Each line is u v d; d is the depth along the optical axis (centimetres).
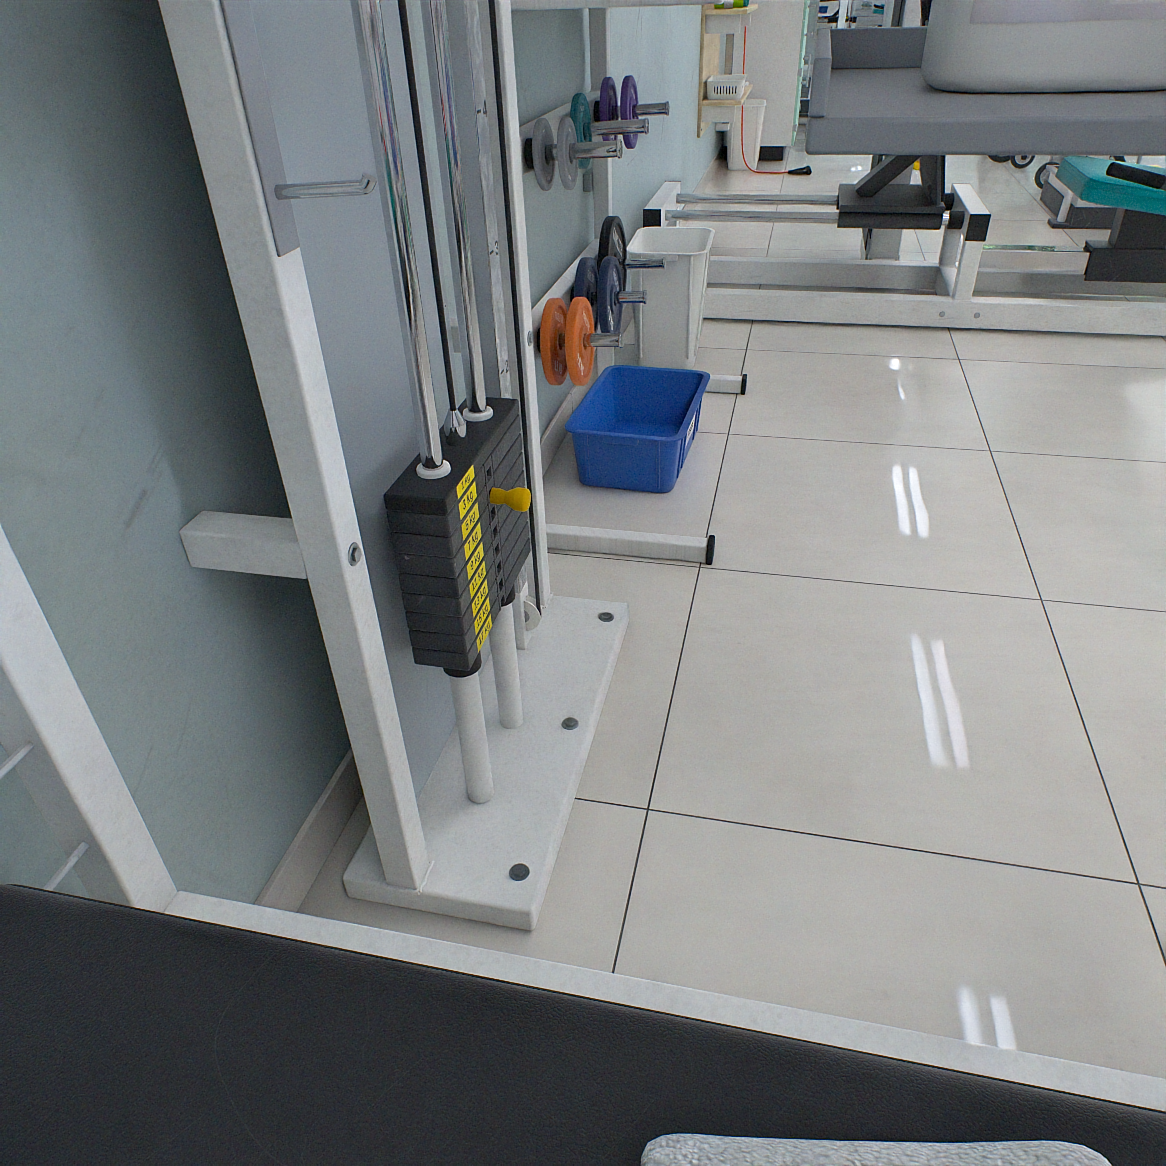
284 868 101.4
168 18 54.0
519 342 111.9
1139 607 150.3
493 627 114.6
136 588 74.2
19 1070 35.2
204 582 83.2
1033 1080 56.5
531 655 138.3
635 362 254.4
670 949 100.0
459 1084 34.3
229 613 87.6
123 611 73.0
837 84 39.5
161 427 75.2
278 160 60.4
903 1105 33.0
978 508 179.6
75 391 65.7
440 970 39.4
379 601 95.5
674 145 345.4
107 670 71.9
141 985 38.1
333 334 80.1
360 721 87.7
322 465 71.1
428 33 77.3
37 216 60.9
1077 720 128.3
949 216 258.7
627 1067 34.6
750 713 131.7
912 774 120.7
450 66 79.2
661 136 313.0
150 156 70.8
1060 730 126.7
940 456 199.3
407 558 87.9
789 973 97.2
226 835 91.0
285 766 101.3
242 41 55.4
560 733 123.7
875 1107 33.0
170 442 76.5
